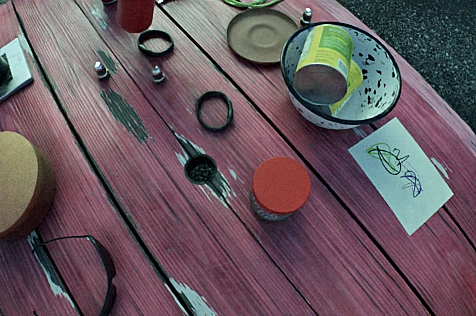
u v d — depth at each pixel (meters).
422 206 0.467
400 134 0.516
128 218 0.472
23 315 0.412
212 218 0.470
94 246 0.456
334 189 0.483
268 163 0.401
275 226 0.464
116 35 0.610
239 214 0.472
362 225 0.464
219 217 0.471
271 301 0.424
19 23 0.648
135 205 0.479
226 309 0.421
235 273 0.440
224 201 0.481
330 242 0.453
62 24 0.631
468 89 1.374
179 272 0.441
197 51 0.588
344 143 0.512
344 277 0.433
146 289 0.432
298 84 0.423
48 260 0.447
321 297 0.423
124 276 0.439
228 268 0.443
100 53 0.593
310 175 0.493
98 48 0.598
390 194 0.477
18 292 0.426
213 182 0.492
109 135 0.525
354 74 0.480
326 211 0.471
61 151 0.516
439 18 1.567
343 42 0.414
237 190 0.486
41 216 0.458
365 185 0.484
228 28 0.596
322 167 0.497
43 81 0.574
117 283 0.435
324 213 0.470
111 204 0.481
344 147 0.509
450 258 0.433
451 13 1.592
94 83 0.566
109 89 0.560
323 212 0.470
